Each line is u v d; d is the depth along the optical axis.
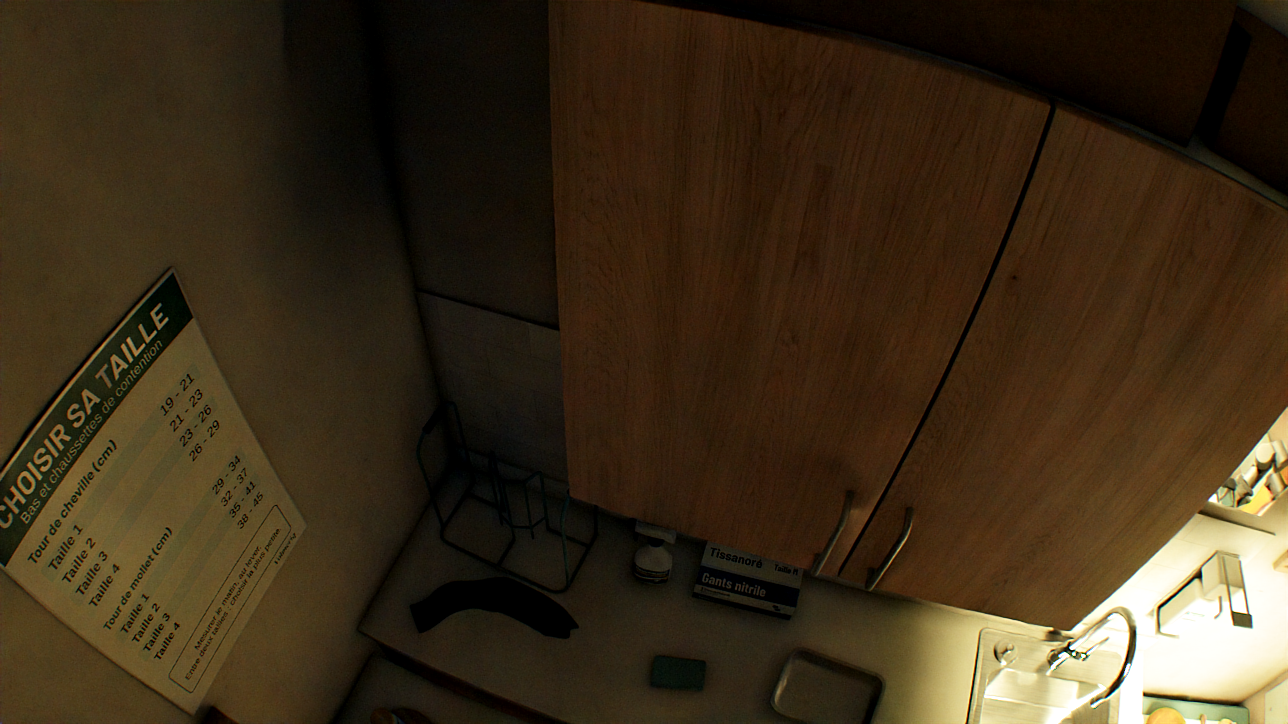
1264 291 0.448
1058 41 0.432
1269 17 0.490
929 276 0.600
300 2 0.815
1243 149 0.425
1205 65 0.382
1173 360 0.542
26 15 0.423
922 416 0.736
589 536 1.650
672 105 0.577
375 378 1.317
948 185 0.534
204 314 0.832
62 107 0.515
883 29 0.484
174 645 0.853
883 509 0.843
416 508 1.627
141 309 0.709
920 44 0.481
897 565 0.916
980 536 0.816
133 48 0.580
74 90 0.522
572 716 1.350
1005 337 0.610
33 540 0.577
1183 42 0.380
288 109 0.876
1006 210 0.526
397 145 1.139
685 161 0.612
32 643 0.575
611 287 0.747
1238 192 0.410
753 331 0.720
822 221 0.604
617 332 0.790
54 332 0.585
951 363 0.660
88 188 0.586
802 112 0.540
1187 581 1.156
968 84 0.469
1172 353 0.538
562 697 1.379
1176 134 0.434
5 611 0.533
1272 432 0.840
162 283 0.735
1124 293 0.524
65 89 0.510
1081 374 0.600
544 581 1.565
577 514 1.689
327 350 1.141
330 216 1.050
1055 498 0.724
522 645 1.456
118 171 0.623
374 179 1.136
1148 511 0.679
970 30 0.457
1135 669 1.347
